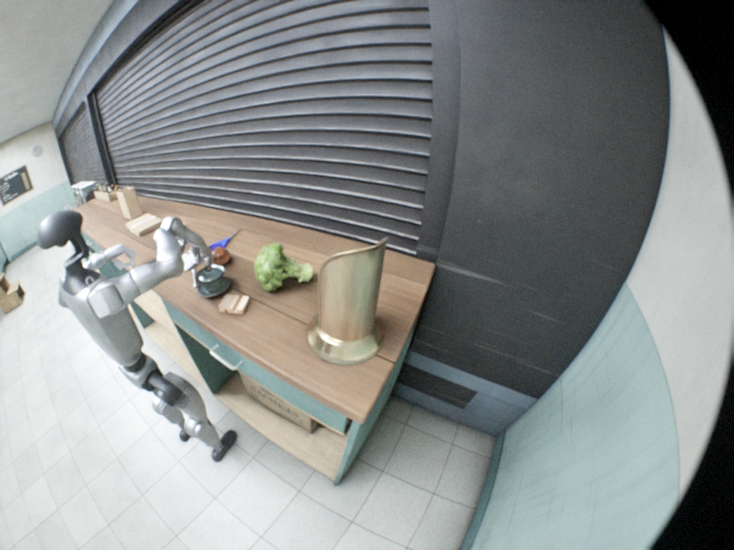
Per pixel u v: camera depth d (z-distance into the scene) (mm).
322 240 1042
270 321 697
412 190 871
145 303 1451
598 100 240
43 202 4343
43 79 1655
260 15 768
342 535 798
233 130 1227
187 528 829
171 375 811
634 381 226
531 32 273
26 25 591
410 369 1190
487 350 859
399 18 536
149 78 1360
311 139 1010
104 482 959
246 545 780
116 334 615
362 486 986
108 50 1308
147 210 1677
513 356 785
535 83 358
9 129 2531
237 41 902
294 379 545
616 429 227
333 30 679
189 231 795
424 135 730
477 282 775
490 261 710
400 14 525
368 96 765
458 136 592
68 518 706
